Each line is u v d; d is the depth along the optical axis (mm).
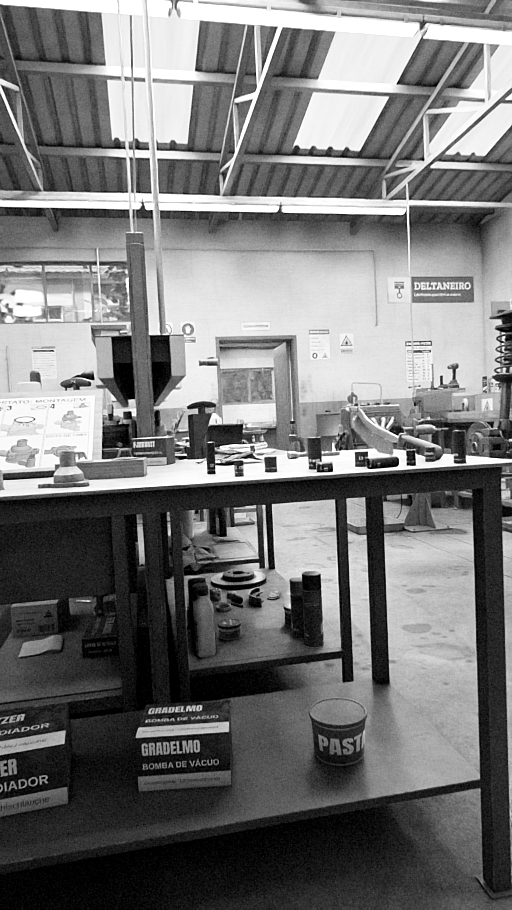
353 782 1281
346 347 8522
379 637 1740
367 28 3754
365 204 7081
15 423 1421
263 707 1637
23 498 953
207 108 6091
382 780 1283
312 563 3996
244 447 2617
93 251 7800
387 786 1261
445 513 5729
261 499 1059
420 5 4985
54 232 7697
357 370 8571
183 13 3536
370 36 5365
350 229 8455
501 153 7273
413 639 2560
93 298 7904
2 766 1218
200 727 1306
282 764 1361
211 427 3212
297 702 1656
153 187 1909
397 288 8626
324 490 1081
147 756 1280
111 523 1755
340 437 4971
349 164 7083
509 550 4096
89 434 1407
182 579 1797
